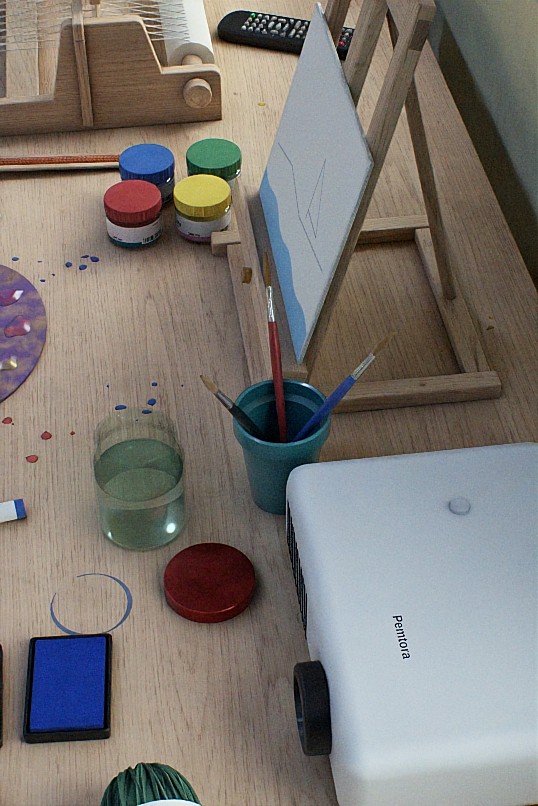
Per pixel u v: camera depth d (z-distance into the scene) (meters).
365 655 1.023
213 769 1.065
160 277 1.500
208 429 1.332
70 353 1.412
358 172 1.183
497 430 1.328
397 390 1.343
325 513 1.124
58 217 1.580
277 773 1.062
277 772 1.063
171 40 1.740
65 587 1.194
